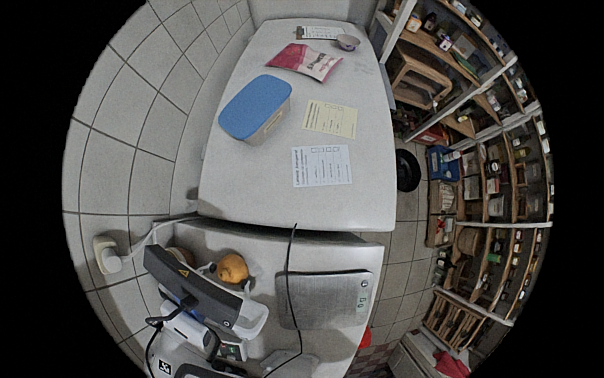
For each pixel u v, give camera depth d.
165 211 0.302
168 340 0.060
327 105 0.406
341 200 0.378
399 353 0.853
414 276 1.145
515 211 0.341
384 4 0.279
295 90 0.413
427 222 1.206
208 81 0.392
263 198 0.377
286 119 0.401
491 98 0.350
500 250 0.474
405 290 1.129
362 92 0.415
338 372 0.258
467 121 0.789
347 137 0.395
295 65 0.395
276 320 0.293
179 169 0.356
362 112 0.406
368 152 0.392
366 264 0.312
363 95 0.413
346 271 0.310
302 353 0.271
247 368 0.254
